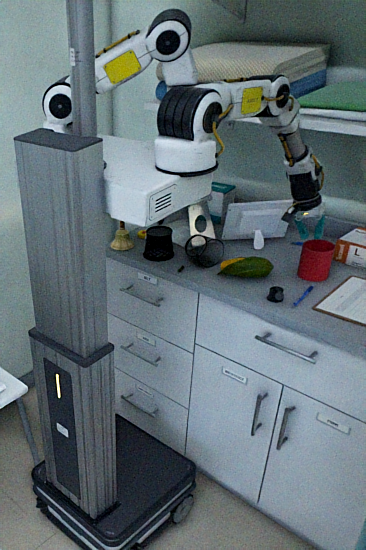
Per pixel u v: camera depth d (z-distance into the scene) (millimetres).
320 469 1590
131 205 1113
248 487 1873
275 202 1683
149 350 1972
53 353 1440
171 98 1080
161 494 1767
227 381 1731
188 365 1843
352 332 1347
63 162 1098
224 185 1913
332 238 1744
